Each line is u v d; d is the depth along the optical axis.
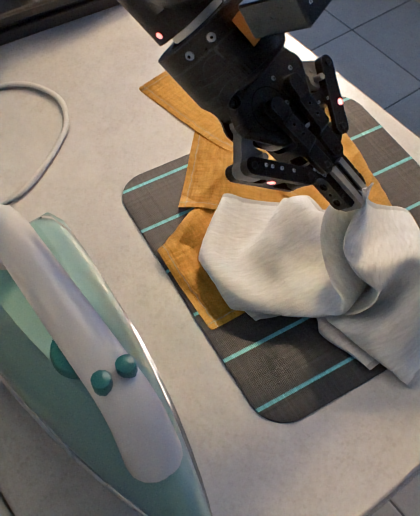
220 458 0.483
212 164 0.627
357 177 0.477
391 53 1.921
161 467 0.400
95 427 0.426
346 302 0.525
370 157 0.641
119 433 0.375
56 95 0.677
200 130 0.657
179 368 0.522
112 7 0.766
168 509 0.420
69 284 0.402
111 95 0.686
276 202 0.602
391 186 0.621
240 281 0.541
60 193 0.616
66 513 0.461
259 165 0.427
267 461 0.482
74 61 0.714
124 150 0.645
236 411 0.503
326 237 0.516
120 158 0.639
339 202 0.480
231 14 0.399
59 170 0.631
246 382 0.514
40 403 0.456
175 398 0.508
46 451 0.485
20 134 0.656
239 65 0.407
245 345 0.531
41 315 0.396
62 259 0.486
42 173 0.624
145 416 0.371
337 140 0.469
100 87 0.693
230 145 0.638
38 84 0.686
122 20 0.753
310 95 0.454
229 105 0.424
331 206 0.502
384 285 0.494
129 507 0.461
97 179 0.625
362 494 0.469
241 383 0.513
